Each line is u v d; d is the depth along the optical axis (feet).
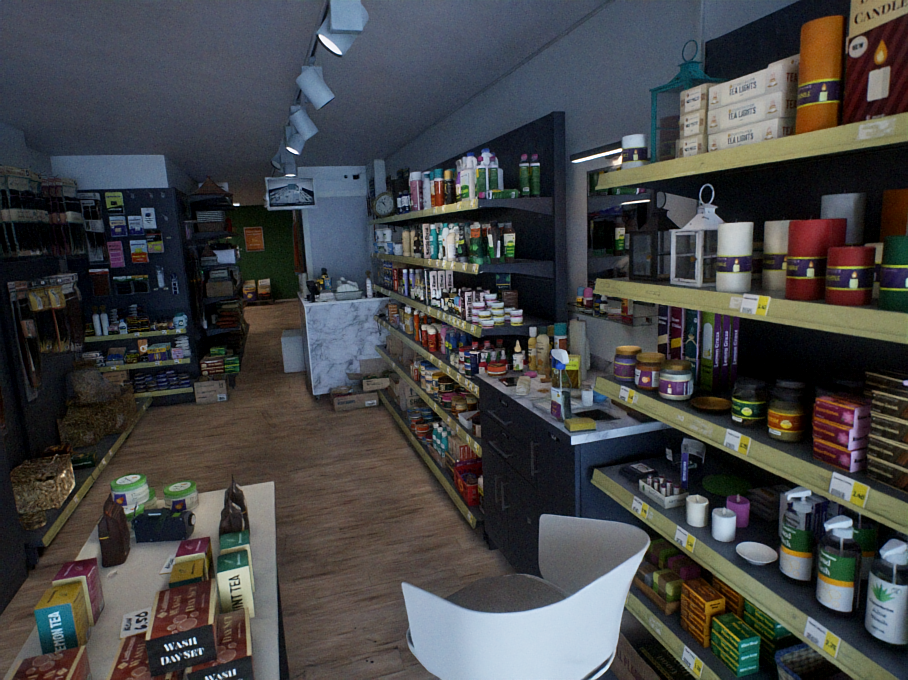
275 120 14.111
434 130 15.666
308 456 13.697
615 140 7.782
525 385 7.581
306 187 21.606
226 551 4.352
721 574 4.251
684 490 5.133
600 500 6.242
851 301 3.277
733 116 4.012
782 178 4.929
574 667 3.960
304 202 21.630
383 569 8.913
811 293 3.550
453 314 10.638
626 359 5.505
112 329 17.883
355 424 15.861
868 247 3.229
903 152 3.983
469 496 9.897
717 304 4.072
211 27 7.834
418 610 4.306
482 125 12.305
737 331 5.054
